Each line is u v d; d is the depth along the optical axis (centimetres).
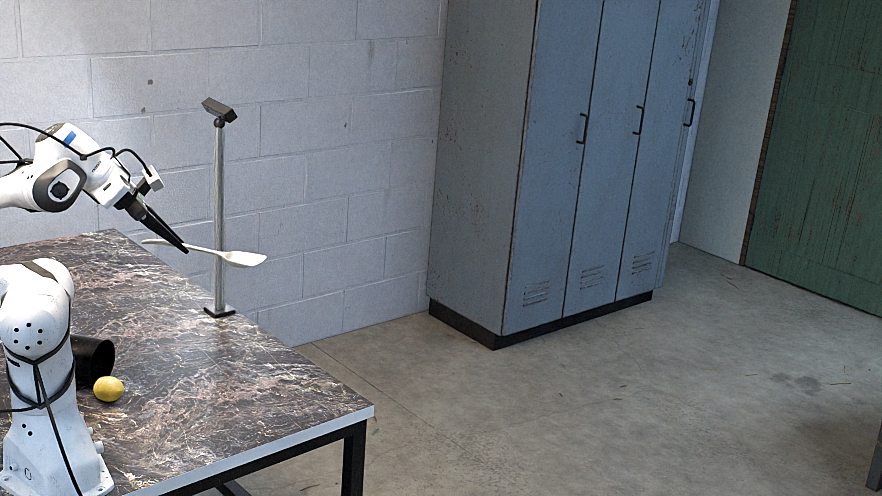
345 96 381.0
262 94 357.2
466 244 414.8
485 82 389.2
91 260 286.6
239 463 202.2
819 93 479.8
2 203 207.4
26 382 179.9
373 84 387.5
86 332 245.1
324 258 399.3
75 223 327.7
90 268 281.3
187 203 351.7
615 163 417.9
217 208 250.0
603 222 425.5
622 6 389.4
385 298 427.8
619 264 442.6
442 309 434.6
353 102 384.0
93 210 330.3
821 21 472.7
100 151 204.7
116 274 278.8
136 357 235.2
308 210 386.7
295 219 384.1
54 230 324.0
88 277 275.5
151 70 327.7
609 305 456.4
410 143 409.1
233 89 349.2
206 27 335.3
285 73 360.6
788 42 487.7
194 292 271.5
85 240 300.3
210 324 254.2
